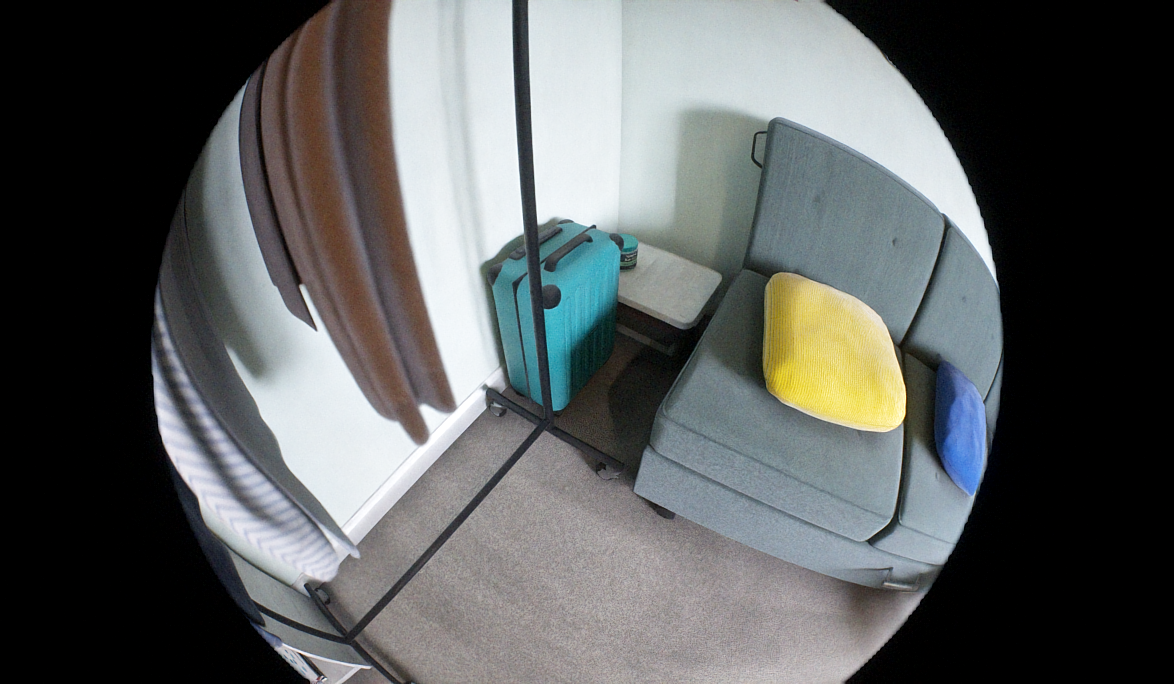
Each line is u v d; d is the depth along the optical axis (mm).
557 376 1059
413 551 892
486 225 937
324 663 461
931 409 653
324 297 218
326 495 753
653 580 853
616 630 754
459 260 910
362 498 881
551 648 717
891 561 525
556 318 920
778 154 802
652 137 1216
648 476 879
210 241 318
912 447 592
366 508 892
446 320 958
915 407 669
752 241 1026
